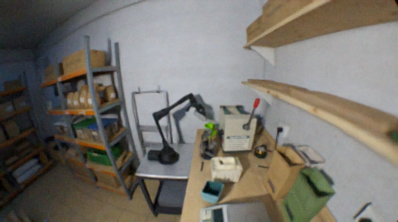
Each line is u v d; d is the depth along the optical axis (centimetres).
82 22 109.4
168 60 115.4
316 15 21.1
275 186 46.2
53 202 95.6
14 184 73.0
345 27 18.7
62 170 160.4
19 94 117.3
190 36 104.9
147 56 116.6
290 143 66.2
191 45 107.7
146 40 111.1
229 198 51.8
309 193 26.4
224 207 42.0
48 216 73.9
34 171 119.6
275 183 46.7
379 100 12.4
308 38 42.2
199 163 79.7
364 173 15.2
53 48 127.2
